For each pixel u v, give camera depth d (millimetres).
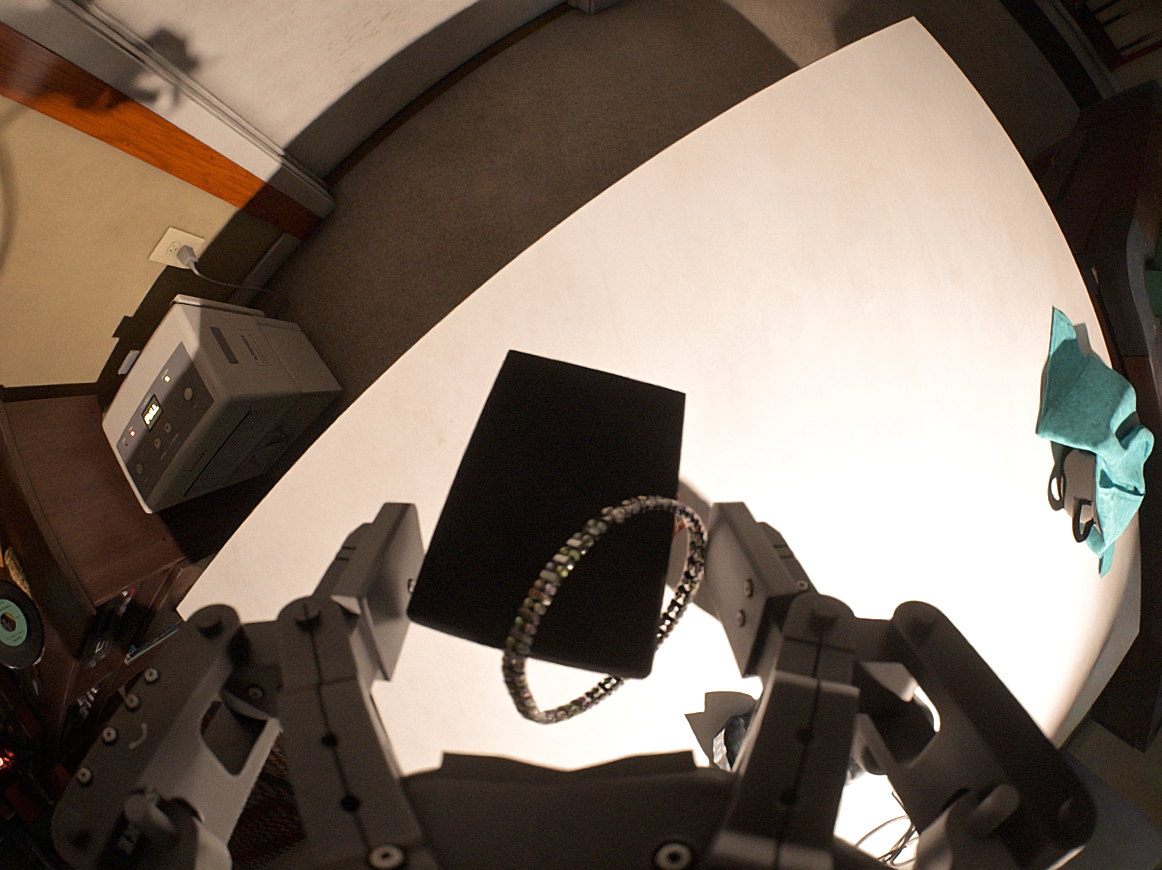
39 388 551
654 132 1148
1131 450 402
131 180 496
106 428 637
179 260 767
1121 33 747
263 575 450
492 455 120
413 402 441
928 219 446
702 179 434
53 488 477
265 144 778
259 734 61
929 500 475
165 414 643
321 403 1063
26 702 428
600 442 128
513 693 95
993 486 480
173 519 759
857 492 469
